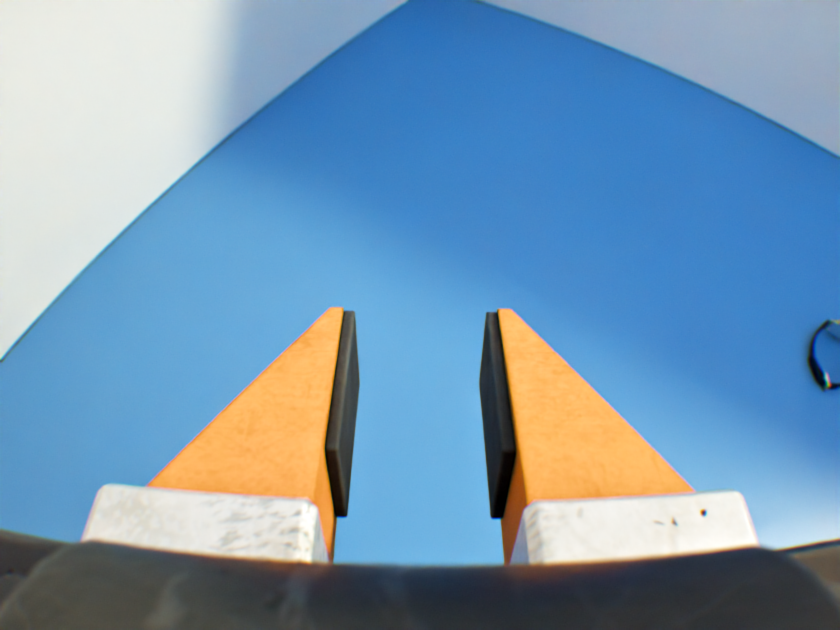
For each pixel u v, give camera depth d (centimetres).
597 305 57.4
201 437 8.8
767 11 60.6
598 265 59.8
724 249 60.3
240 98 70.6
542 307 57.5
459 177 66.6
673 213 63.0
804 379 52.0
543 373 9.9
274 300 59.2
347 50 80.6
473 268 60.1
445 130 70.7
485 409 11.2
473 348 55.6
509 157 68.0
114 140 57.9
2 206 49.4
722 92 73.4
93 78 51.5
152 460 51.0
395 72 77.2
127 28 51.7
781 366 52.9
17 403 54.2
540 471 8.3
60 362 56.6
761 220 62.3
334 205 65.2
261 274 60.9
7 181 48.6
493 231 62.5
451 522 47.5
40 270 57.2
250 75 69.8
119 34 51.3
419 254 61.3
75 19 46.1
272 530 7.1
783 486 46.8
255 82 71.2
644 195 64.4
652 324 56.0
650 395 52.3
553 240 61.6
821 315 55.5
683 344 54.7
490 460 10.3
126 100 56.5
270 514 7.3
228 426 8.9
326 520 9.0
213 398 54.0
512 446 9.0
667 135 69.5
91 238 61.6
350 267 60.8
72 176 55.4
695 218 62.6
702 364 53.5
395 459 50.5
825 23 56.8
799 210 63.0
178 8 55.5
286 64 74.0
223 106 68.9
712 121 71.0
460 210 64.1
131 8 50.7
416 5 86.5
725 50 68.4
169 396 54.2
